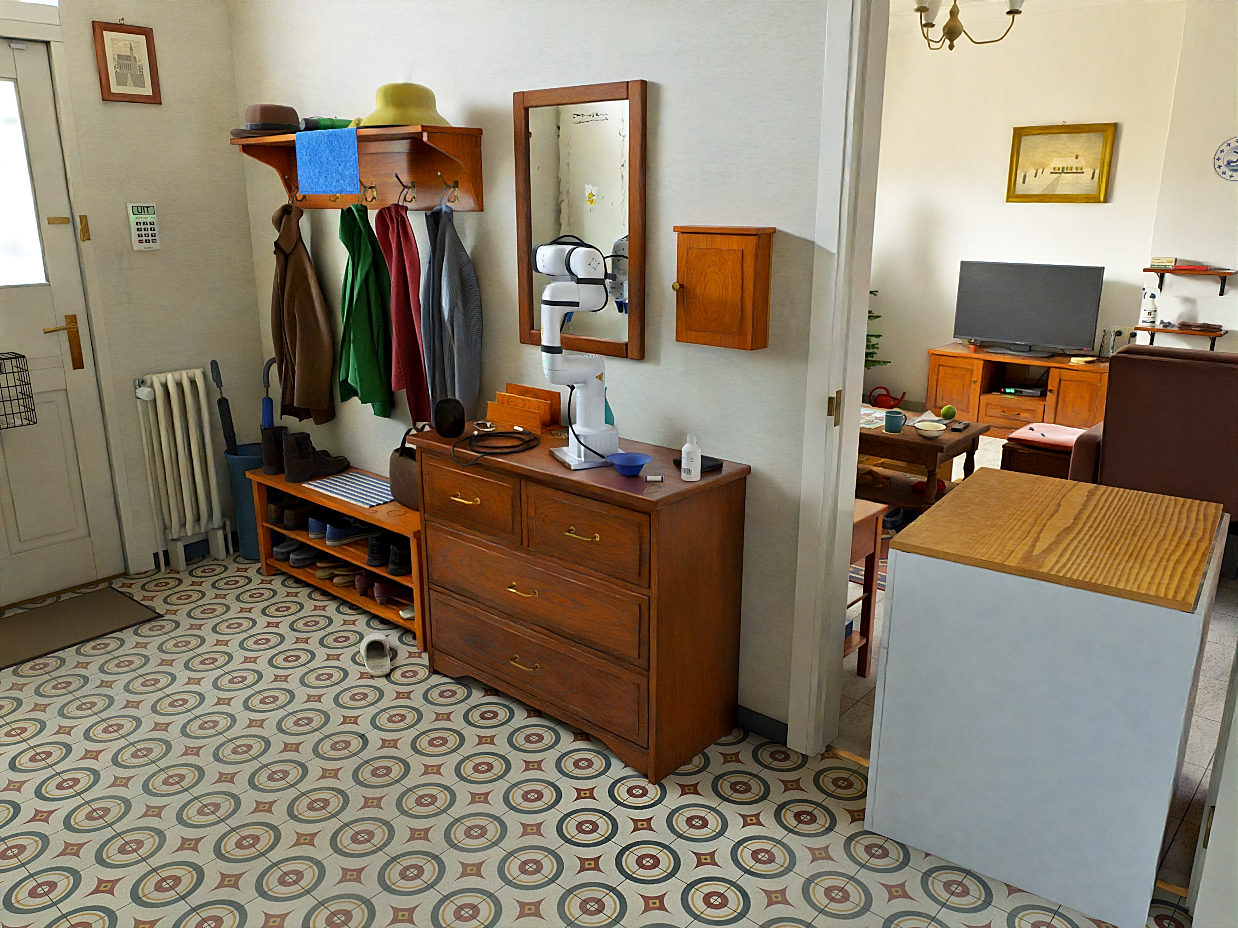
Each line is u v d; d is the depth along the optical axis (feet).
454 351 10.668
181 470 13.143
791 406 8.366
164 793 8.453
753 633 9.169
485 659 9.815
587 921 6.963
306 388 12.684
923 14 14.763
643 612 8.198
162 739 9.291
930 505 14.511
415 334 11.451
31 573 12.419
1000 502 8.138
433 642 10.406
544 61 9.416
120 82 12.040
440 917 7.002
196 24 12.645
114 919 6.984
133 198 12.443
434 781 8.625
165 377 12.834
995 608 6.899
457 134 9.986
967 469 15.507
